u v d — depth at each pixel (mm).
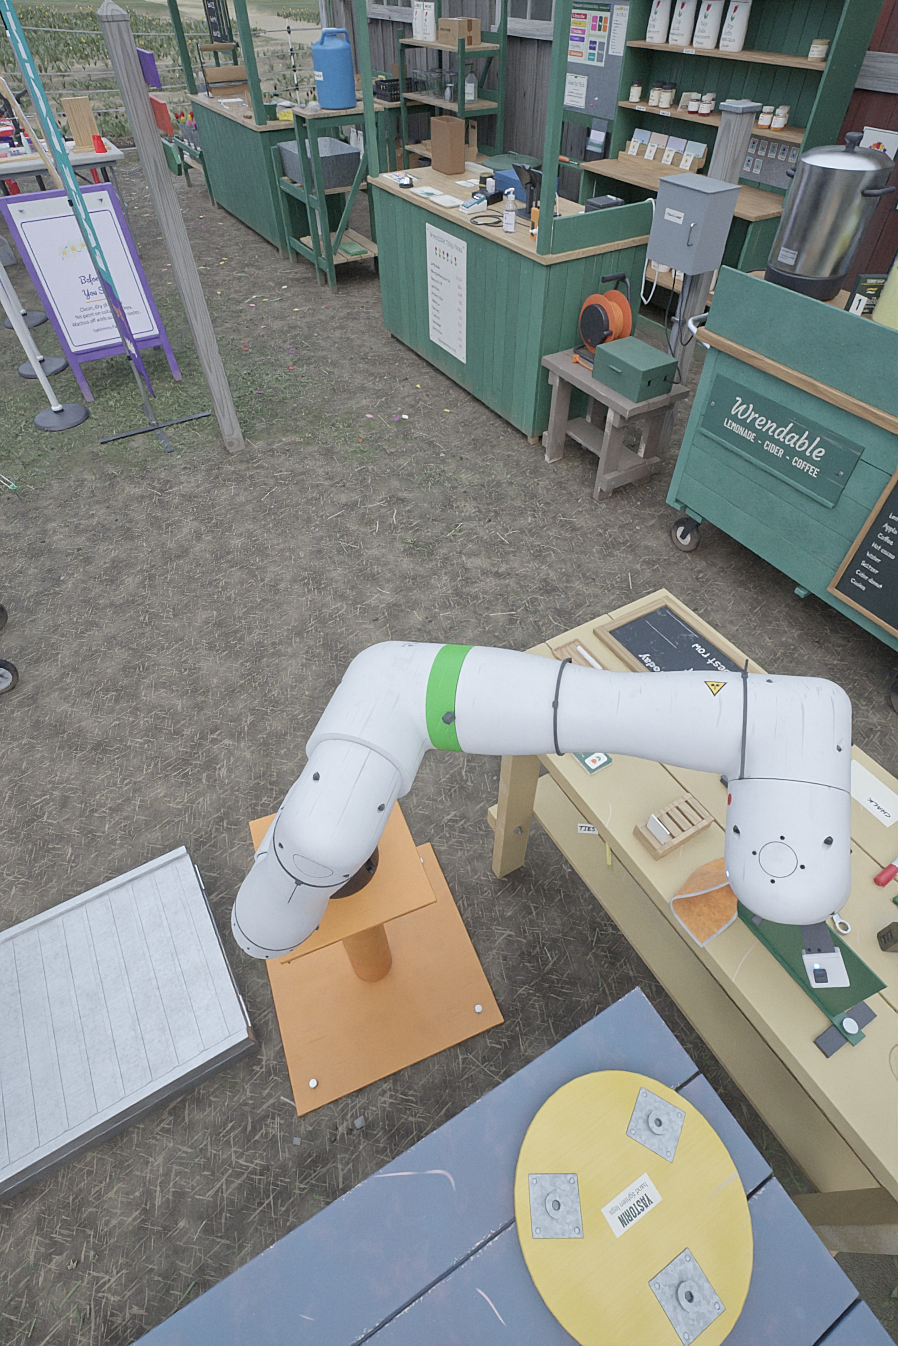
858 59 3118
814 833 548
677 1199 763
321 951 1720
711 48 3589
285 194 5121
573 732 657
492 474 3273
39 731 2229
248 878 859
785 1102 1228
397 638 2508
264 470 3322
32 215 3352
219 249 5770
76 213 2845
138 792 2064
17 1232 1356
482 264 3182
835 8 3141
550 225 2696
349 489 3197
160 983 1574
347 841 606
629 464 3026
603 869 1542
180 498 3162
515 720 665
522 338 3137
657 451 3367
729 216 2502
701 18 3543
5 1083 1437
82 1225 1363
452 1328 710
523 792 1534
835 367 1896
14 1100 1415
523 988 1665
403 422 3638
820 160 1749
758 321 2048
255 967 1706
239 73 5859
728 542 2885
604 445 2908
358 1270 742
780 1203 777
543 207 2646
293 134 5024
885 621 2070
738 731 594
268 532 2970
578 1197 763
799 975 912
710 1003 1345
